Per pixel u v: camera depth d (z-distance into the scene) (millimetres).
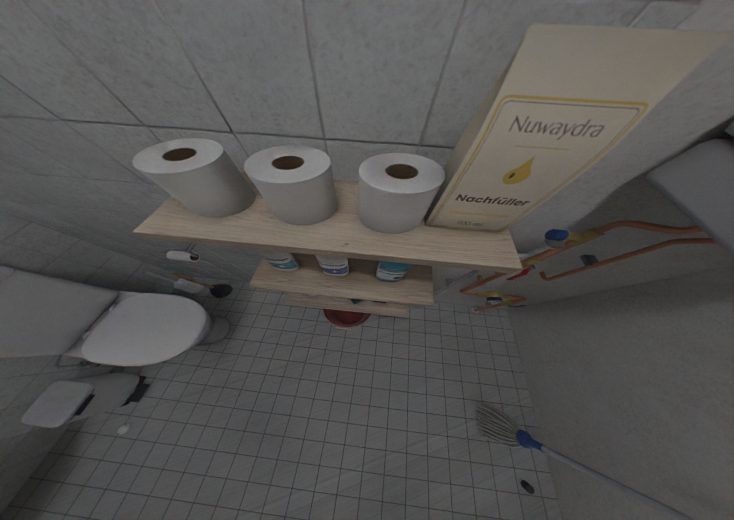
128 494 858
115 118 317
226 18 200
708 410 547
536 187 220
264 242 296
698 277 600
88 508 834
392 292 622
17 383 805
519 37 191
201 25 207
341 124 288
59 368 914
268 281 636
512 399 1075
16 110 323
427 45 203
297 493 869
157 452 933
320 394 1072
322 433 982
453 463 931
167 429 980
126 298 916
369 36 201
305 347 1205
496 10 177
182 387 1078
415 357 1183
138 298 910
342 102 261
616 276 689
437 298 1294
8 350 670
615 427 727
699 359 575
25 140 381
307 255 696
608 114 158
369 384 1102
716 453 525
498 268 285
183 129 325
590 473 616
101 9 203
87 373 1014
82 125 336
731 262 530
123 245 927
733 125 231
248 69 238
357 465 921
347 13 188
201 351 1180
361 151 326
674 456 590
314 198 267
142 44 226
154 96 279
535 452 958
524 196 234
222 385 1086
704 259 530
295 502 854
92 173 453
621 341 750
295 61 226
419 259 286
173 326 840
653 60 135
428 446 963
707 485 530
